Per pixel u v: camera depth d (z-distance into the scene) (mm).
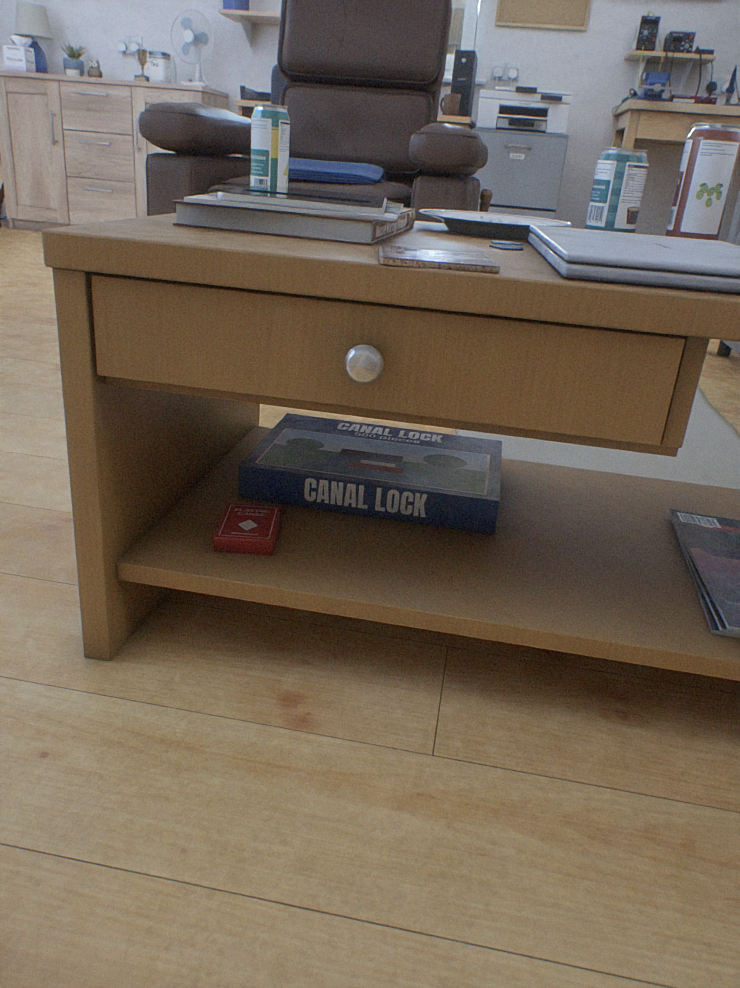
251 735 759
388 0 2354
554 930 590
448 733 784
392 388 678
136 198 4218
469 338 650
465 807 696
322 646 906
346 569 850
